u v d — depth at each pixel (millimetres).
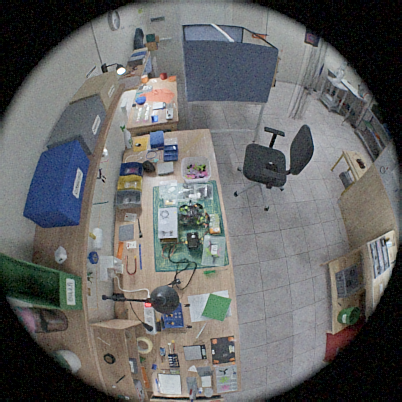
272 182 1607
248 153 1855
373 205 1342
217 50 1304
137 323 884
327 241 1863
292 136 2596
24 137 421
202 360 856
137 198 1345
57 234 484
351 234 1764
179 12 1960
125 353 634
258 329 1514
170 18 2076
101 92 641
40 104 473
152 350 890
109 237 1188
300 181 2233
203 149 1525
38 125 493
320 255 1800
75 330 357
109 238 1186
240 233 1975
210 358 861
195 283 1088
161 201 1330
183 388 747
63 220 456
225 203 2131
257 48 1247
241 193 2179
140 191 1335
